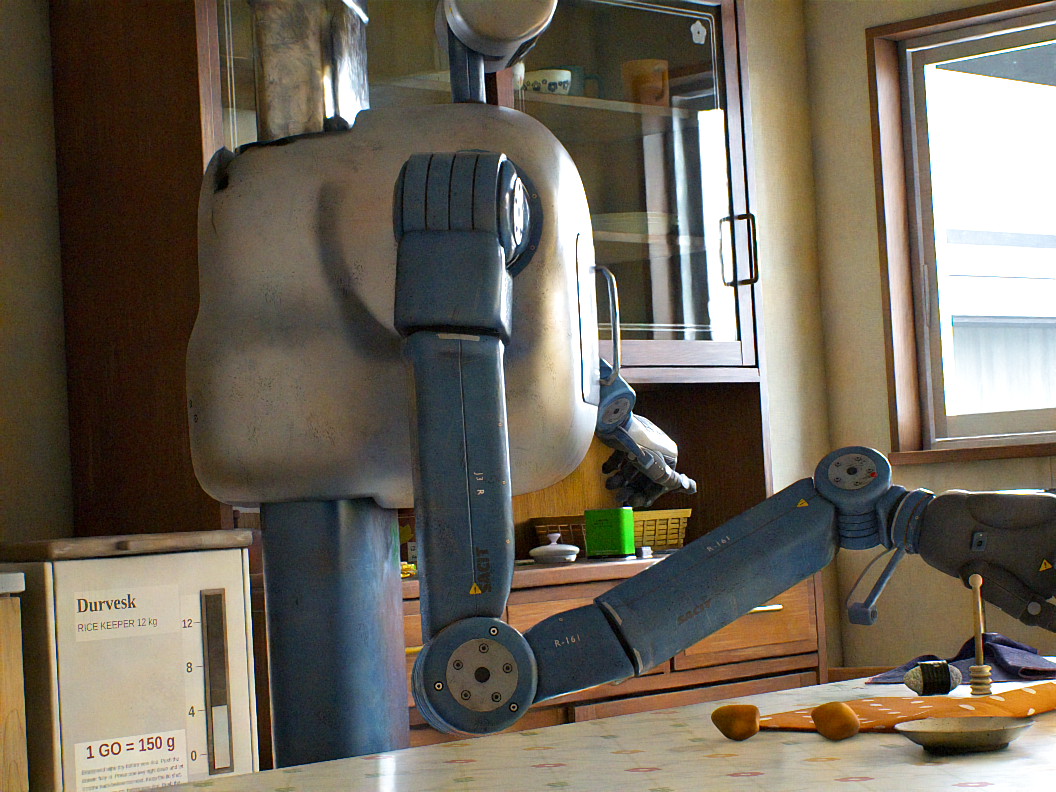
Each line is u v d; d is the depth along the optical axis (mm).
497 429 2431
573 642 2409
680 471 4320
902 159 4834
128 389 3470
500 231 2459
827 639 4836
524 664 2383
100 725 3047
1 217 3512
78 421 3550
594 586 3724
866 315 4821
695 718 2215
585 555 4109
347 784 1843
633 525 4138
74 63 3550
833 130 4871
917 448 4803
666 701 3841
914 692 2356
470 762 1950
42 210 3563
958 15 4662
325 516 2633
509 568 2408
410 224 2459
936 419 4809
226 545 3197
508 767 1898
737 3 4227
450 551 2399
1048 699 2077
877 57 4797
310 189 2611
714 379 4110
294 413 2572
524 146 2604
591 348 2732
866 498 2475
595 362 2769
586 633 2413
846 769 1761
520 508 4221
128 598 3090
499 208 2471
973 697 2269
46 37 3589
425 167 2471
